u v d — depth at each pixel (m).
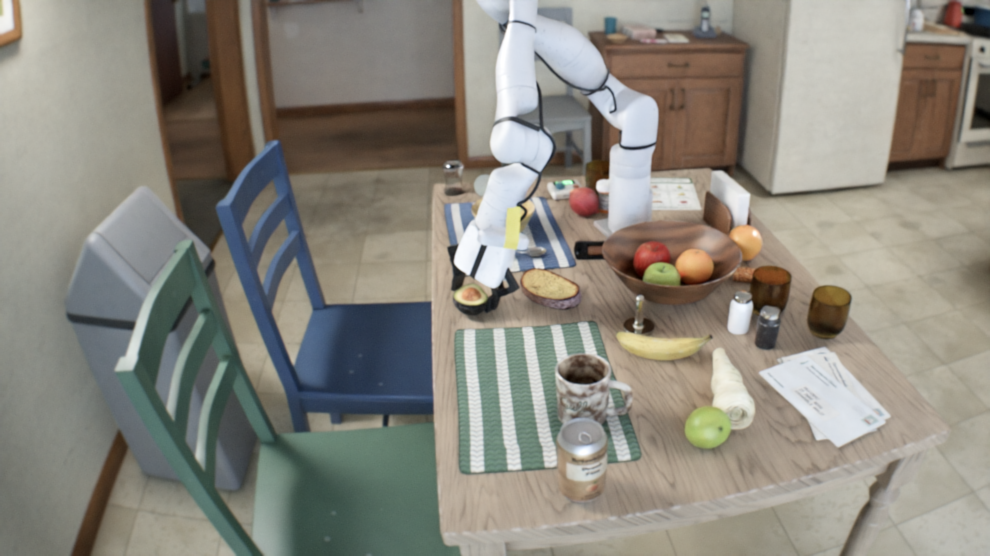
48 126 1.397
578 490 0.801
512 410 1.001
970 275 2.761
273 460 1.166
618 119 1.482
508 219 1.168
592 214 1.674
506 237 1.157
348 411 1.437
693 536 1.526
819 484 0.927
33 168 1.305
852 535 1.045
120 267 1.255
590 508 0.811
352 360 1.532
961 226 3.251
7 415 0.975
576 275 1.414
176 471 0.772
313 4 4.673
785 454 0.901
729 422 0.909
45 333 1.258
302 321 2.401
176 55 5.377
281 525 1.002
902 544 1.407
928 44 3.667
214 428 0.964
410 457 1.237
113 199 1.805
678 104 3.646
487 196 1.182
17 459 0.956
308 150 4.195
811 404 0.994
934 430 0.911
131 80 1.983
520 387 1.057
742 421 0.949
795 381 1.053
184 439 0.795
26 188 1.261
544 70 3.866
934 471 1.656
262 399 1.937
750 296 1.193
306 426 1.435
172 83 5.298
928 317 2.467
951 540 1.381
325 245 3.000
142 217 1.432
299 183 3.678
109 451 1.447
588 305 1.305
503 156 1.128
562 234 1.588
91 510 1.215
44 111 1.374
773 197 3.636
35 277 1.257
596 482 0.803
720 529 1.545
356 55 4.877
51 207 1.391
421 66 5.015
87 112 1.644
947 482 1.601
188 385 0.916
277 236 3.051
